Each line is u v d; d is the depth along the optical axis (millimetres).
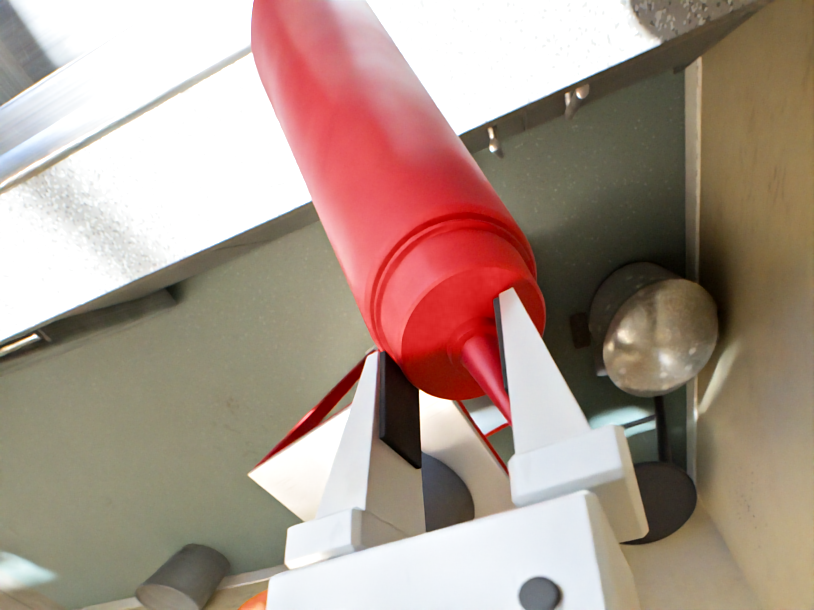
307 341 1273
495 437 1485
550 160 969
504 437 1484
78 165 372
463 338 111
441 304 104
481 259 99
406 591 68
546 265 1115
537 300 113
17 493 1743
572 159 967
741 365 909
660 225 1047
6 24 417
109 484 1693
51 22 416
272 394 1398
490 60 321
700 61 803
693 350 920
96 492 1725
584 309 1187
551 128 932
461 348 114
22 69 438
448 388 131
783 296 691
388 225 101
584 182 995
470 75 327
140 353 1315
